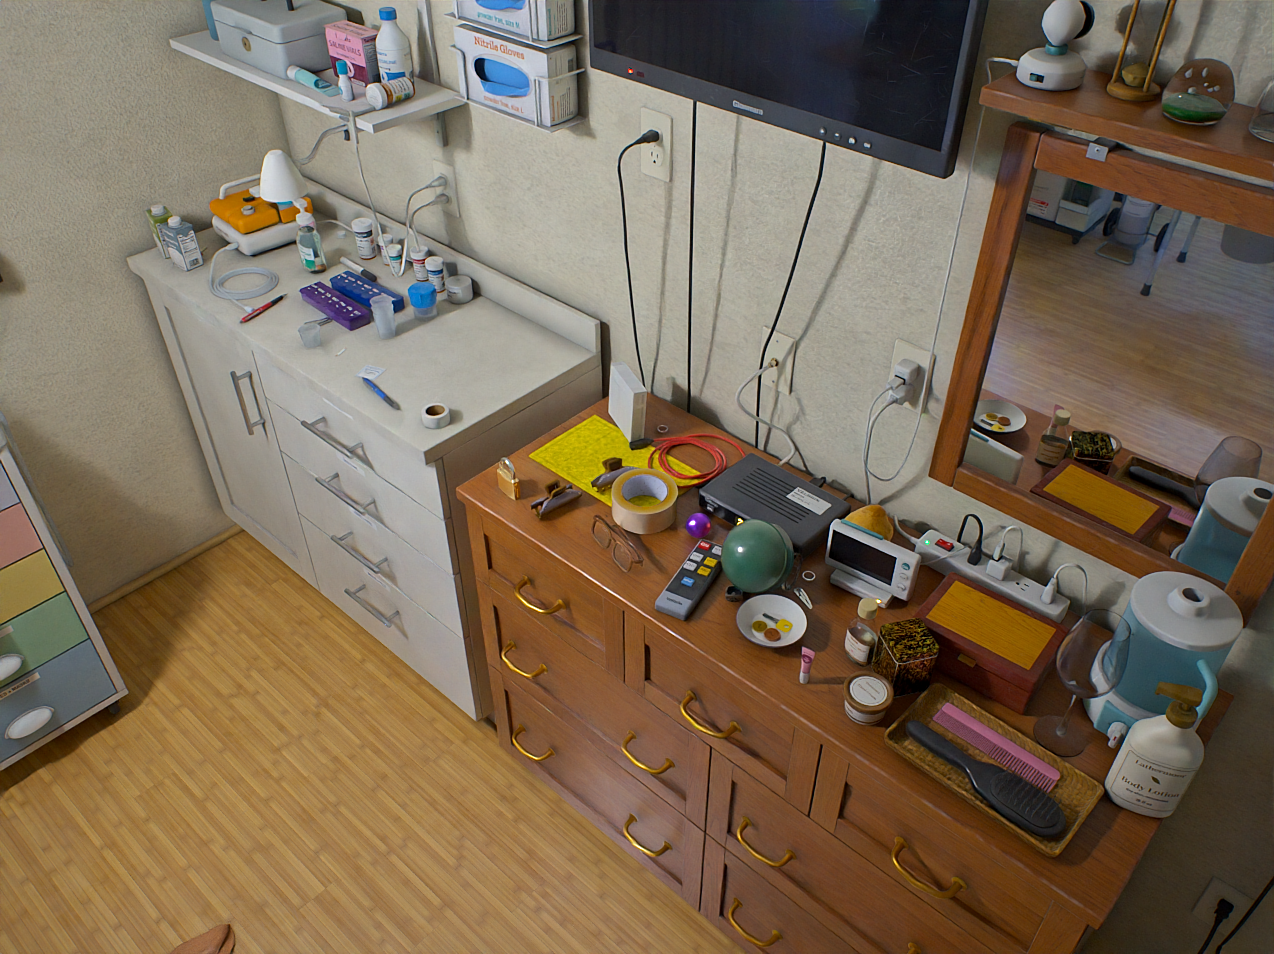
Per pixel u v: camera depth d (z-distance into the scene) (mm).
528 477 1870
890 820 1457
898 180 1495
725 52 1457
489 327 2192
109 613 2768
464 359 2095
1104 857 1303
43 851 2233
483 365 2079
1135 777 1313
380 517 2191
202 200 2515
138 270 2397
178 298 2312
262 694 2564
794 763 1539
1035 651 1466
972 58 1235
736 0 1405
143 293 2505
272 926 2109
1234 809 1629
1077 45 1246
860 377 1720
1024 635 1489
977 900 1410
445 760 2420
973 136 1388
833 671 1529
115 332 2495
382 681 2599
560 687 1978
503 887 2179
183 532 2891
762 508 1747
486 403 1978
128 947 2074
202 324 2348
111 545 2738
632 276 1983
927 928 1525
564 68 1785
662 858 2036
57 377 2437
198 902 2148
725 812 1756
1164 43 1182
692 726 1692
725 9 1423
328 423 2138
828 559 1675
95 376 2505
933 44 1249
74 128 2232
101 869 2202
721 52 1462
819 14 1332
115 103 2272
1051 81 1172
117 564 2777
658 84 1568
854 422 1777
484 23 1812
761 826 1712
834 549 1654
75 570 2691
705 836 1858
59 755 2421
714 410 2008
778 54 1401
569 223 2033
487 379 2041
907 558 1575
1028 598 1599
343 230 2534
